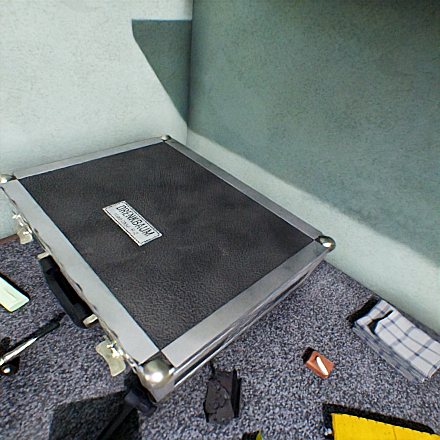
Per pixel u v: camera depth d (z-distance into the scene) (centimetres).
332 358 38.5
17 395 31.3
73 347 35.4
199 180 42.9
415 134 31.8
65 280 42.1
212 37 43.2
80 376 33.2
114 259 30.3
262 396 34.0
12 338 35.4
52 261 37.1
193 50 47.1
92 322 32.1
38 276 42.0
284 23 35.1
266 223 37.6
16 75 34.0
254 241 34.9
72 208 35.1
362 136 35.8
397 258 41.8
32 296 39.7
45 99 37.7
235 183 43.3
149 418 31.1
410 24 27.5
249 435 31.2
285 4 33.9
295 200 49.4
